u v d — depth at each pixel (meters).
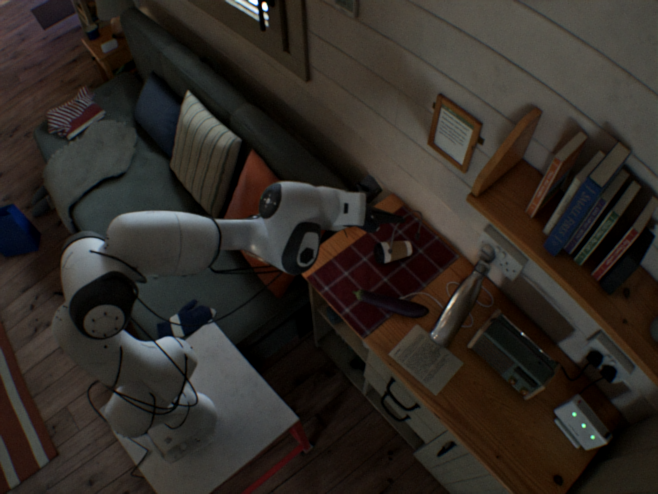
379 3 1.054
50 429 1.920
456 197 1.305
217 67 1.870
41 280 2.334
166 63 1.986
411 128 1.283
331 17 1.242
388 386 1.365
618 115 0.717
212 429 1.214
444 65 1.025
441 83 1.073
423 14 0.967
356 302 1.376
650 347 0.761
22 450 1.849
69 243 0.741
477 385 1.240
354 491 1.809
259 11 1.348
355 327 1.337
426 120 1.208
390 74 1.206
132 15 2.186
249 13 1.523
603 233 0.757
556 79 0.792
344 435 1.934
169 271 0.755
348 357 2.022
